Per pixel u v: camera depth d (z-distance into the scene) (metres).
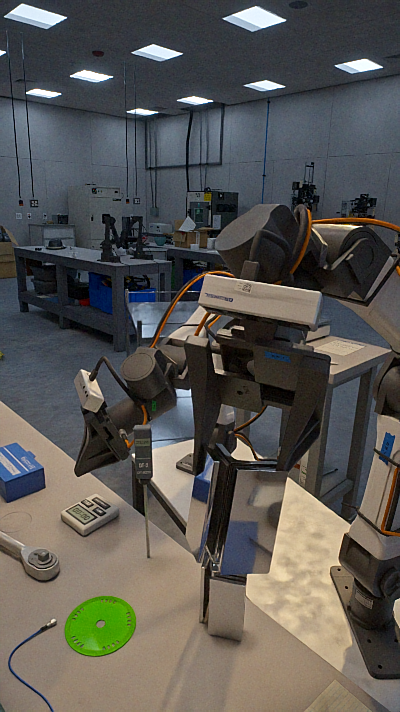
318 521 0.934
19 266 6.111
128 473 2.561
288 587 0.767
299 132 8.651
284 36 5.787
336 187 8.325
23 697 0.503
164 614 0.613
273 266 0.404
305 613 0.718
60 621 0.598
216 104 9.974
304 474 2.061
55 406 3.387
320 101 8.225
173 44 6.182
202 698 0.508
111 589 0.652
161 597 0.640
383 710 0.499
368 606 0.672
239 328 0.377
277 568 0.808
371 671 0.619
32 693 0.507
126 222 11.964
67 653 0.555
